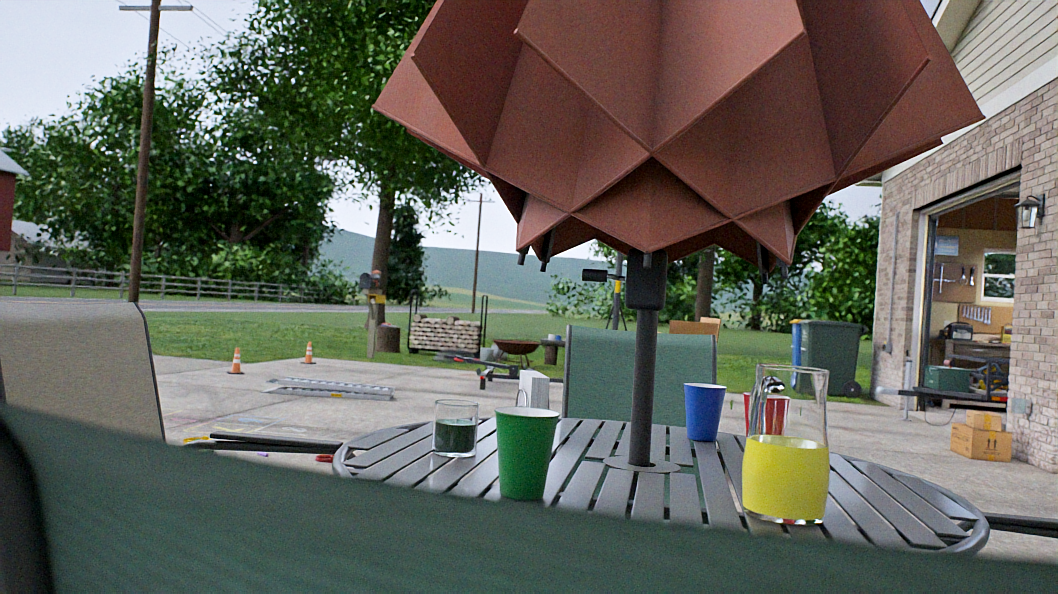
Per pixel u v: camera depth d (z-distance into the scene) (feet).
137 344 5.934
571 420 6.309
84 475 1.198
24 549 1.246
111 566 1.228
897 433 24.870
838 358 35.805
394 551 1.014
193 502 1.118
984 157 24.910
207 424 18.156
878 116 3.621
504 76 4.325
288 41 65.100
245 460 1.013
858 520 3.699
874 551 0.780
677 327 15.524
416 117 4.582
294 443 5.980
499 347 39.750
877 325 36.349
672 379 8.368
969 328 34.221
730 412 27.361
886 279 35.372
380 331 43.857
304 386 24.170
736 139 4.029
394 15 66.740
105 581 1.242
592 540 0.886
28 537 1.248
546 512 0.877
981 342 33.780
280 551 1.084
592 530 0.874
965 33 27.338
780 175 4.013
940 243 36.006
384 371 33.410
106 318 5.659
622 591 0.922
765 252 4.965
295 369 31.721
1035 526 5.026
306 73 67.120
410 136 57.304
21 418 1.162
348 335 57.255
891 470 5.112
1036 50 21.739
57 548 1.275
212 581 1.147
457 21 3.870
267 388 25.254
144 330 6.042
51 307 5.177
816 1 4.040
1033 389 20.577
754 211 3.960
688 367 8.394
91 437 1.111
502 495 3.682
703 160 3.885
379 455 4.430
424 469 4.151
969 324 34.336
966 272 35.712
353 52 64.682
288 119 68.493
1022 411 20.780
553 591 0.954
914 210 32.183
